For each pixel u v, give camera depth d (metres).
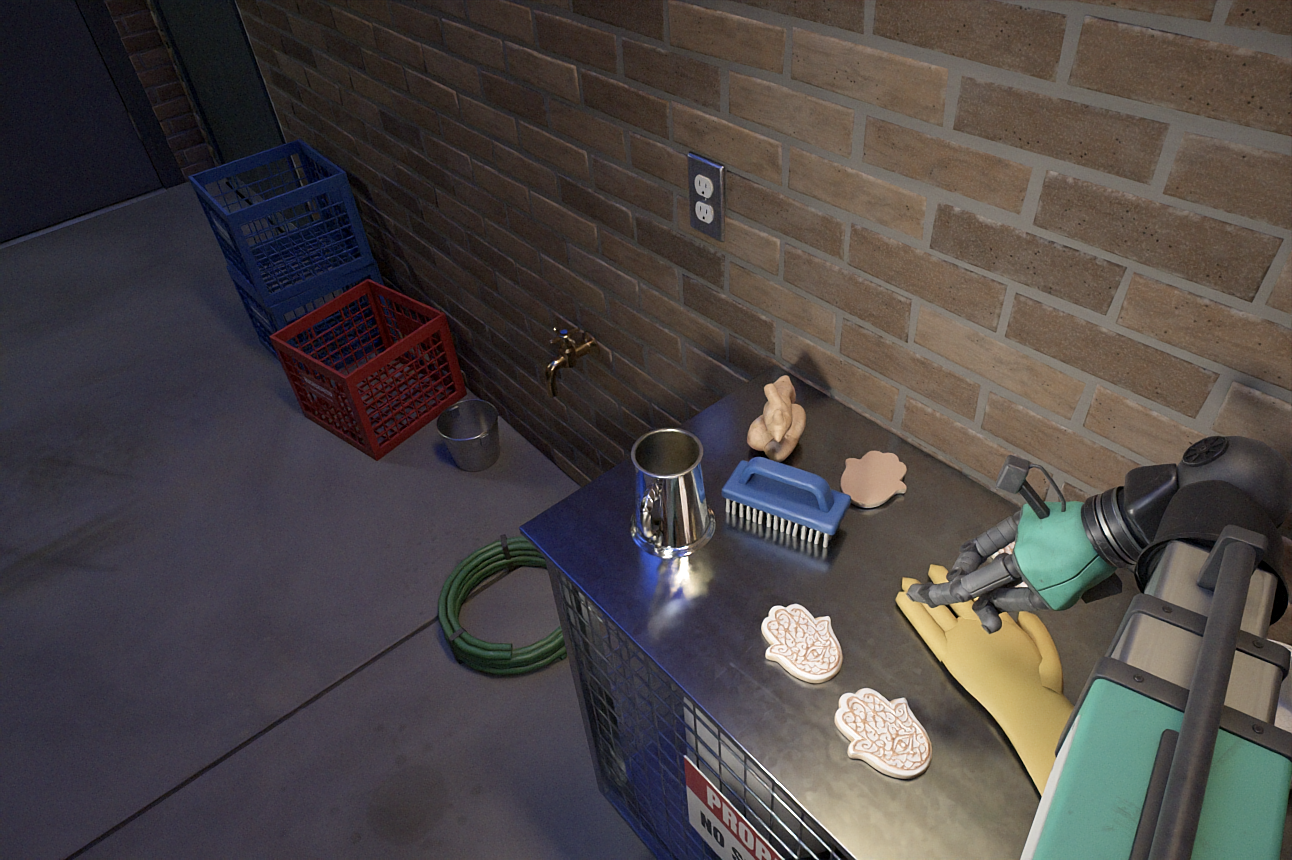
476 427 2.271
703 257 1.281
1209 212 0.711
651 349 1.538
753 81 1.038
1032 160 0.810
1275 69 0.629
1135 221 0.758
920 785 0.779
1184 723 0.415
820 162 1.014
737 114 1.085
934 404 1.058
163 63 3.466
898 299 1.018
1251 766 0.421
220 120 3.359
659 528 0.988
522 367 2.062
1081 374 0.877
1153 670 0.472
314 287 2.419
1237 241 0.702
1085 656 0.864
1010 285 0.893
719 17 1.031
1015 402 0.959
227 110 3.196
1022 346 0.917
